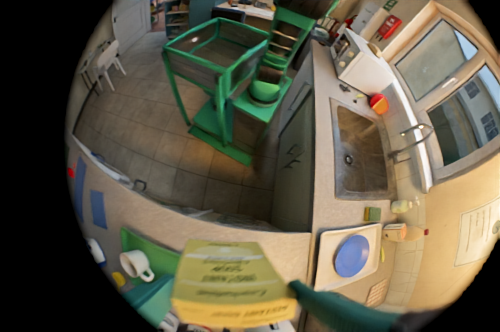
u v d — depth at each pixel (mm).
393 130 821
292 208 740
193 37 548
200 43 646
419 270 301
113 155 687
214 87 550
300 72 1243
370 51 740
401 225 467
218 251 136
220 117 710
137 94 1038
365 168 863
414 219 505
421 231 385
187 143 1178
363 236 463
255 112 689
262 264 126
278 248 373
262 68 524
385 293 372
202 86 563
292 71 2158
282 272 339
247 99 701
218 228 337
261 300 66
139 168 852
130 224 193
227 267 107
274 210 1050
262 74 545
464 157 344
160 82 1241
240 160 1188
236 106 668
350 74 804
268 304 63
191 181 1071
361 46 690
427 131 638
